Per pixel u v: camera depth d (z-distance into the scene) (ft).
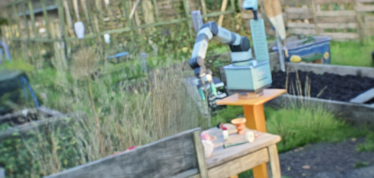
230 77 13.338
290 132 19.160
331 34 35.811
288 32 40.430
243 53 13.137
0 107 31.275
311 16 37.091
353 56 29.756
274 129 20.075
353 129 18.253
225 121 22.392
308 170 15.706
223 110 23.283
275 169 10.480
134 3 46.483
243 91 13.195
